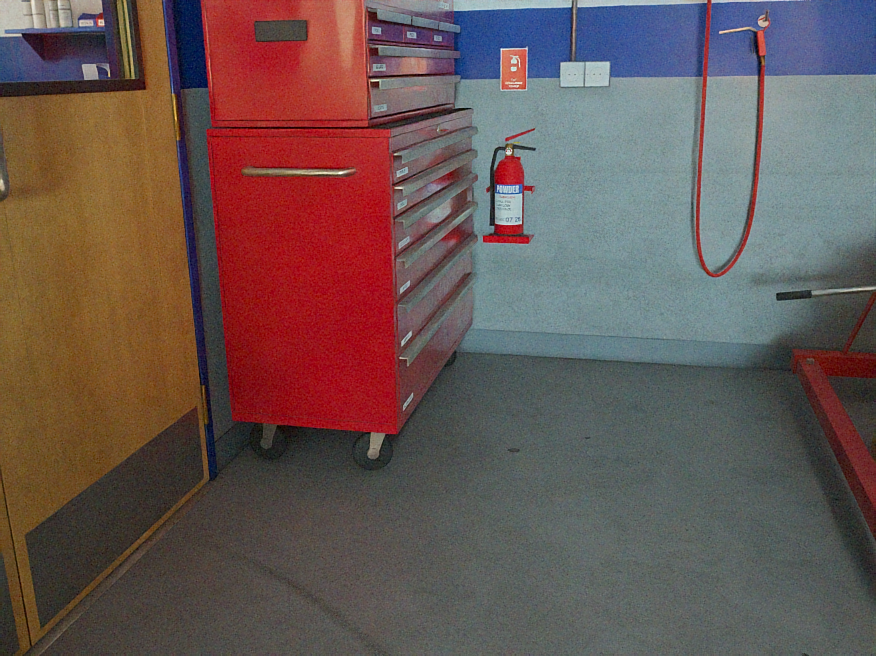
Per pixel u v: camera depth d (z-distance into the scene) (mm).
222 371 2539
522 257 3431
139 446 2115
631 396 3083
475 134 3335
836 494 2363
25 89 1656
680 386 3171
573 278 3408
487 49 3235
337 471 2541
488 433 2789
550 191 3332
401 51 2361
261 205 2303
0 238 1619
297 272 2335
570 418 2898
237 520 2272
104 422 1969
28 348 1709
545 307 3468
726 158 3153
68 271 1817
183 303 2284
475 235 3275
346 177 2228
